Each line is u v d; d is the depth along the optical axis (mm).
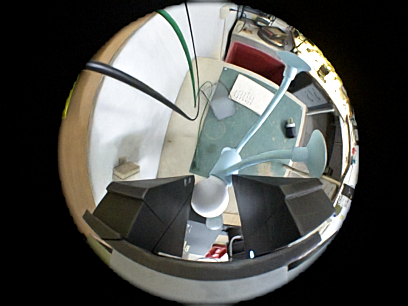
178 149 323
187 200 82
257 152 315
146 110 183
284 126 295
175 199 55
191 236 258
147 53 101
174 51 162
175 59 186
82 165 57
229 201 351
